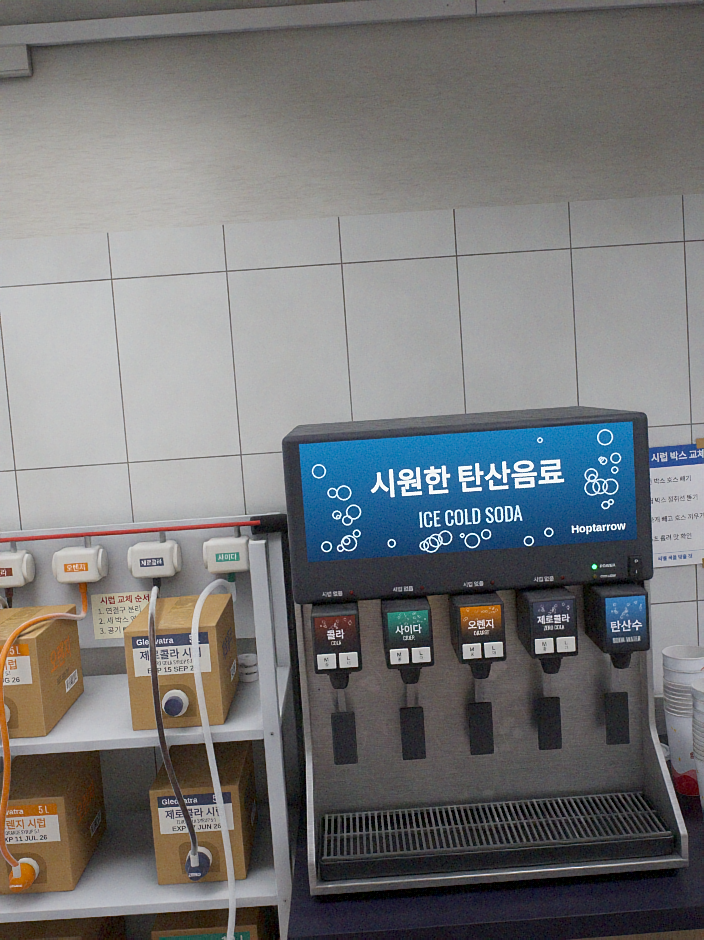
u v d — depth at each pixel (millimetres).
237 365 2049
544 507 1581
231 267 2030
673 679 1793
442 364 2055
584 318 2050
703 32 1998
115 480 2069
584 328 2052
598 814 1610
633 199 2028
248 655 1993
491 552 1588
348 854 1602
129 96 1994
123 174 2008
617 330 2054
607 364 2060
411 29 1989
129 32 1960
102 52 1984
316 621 1538
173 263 2027
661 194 2028
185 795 1769
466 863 1524
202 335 2042
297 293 2037
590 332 2053
